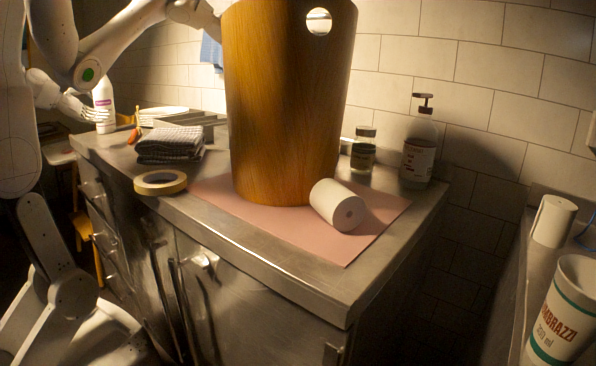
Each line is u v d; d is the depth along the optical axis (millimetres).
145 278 851
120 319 931
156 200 579
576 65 493
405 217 559
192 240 559
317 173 560
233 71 489
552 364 228
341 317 348
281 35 432
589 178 536
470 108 677
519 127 615
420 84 736
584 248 452
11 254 1567
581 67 487
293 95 475
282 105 481
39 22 398
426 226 596
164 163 757
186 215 511
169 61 1398
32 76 628
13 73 466
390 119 816
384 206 591
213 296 576
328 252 437
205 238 491
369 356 539
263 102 482
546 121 572
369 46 788
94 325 904
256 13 423
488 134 667
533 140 602
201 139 821
